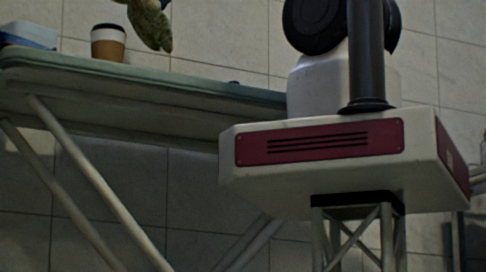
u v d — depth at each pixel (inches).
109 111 73.23
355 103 55.55
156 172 84.56
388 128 54.87
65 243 79.38
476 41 105.59
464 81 103.47
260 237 74.73
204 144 80.47
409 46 101.05
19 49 63.89
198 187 86.11
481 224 100.09
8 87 66.38
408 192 60.83
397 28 66.17
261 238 74.69
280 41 93.71
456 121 101.69
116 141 83.49
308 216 67.94
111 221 81.65
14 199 78.26
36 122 74.22
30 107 72.40
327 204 61.18
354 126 55.58
